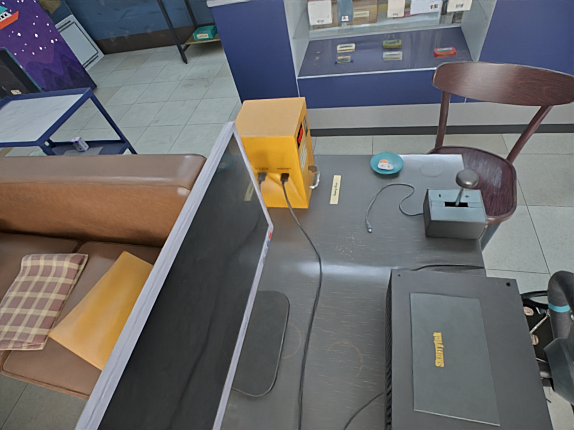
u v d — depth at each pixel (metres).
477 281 0.510
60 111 1.448
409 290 0.523
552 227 1.437
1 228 1.544
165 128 2.634
